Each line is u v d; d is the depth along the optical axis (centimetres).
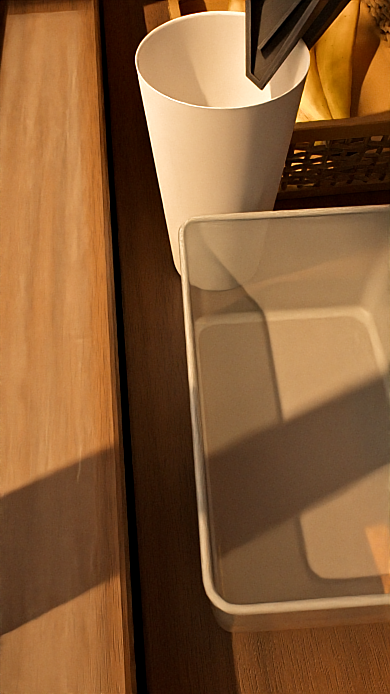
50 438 26.2
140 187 45.7
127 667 21.2
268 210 34.6
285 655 27.5
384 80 51.7
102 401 27.2
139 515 31.3
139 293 39.8
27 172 36.3
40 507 24.5
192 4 59.7
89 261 32.1
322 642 27.8
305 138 39.0
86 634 21.8
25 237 33.2
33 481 25.1
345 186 43.9
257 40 30.0
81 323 29.7
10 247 32.8
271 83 32.8
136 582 41.1
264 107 26.8
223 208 32.3
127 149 48.3
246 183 30.9
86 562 23.2
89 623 22.0
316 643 27.7
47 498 24.7
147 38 29.9
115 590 22.6
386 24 54.5
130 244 42.3
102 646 21.5
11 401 27.3
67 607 22.3
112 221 57.5
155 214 44.0
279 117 28.0
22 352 28.8
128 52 56.3
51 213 34.2
